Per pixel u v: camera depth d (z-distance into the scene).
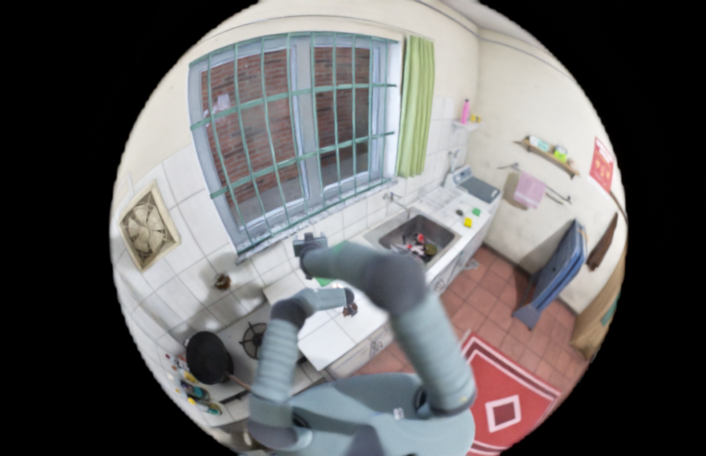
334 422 0.355
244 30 0.340
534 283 2.000
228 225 0.906
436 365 0.262
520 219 1.941
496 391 1.179
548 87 0.936
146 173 0.394
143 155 0.341
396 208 1.687
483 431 0.875
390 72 1.004
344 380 0.456
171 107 0.350
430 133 1.466
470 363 1.445
